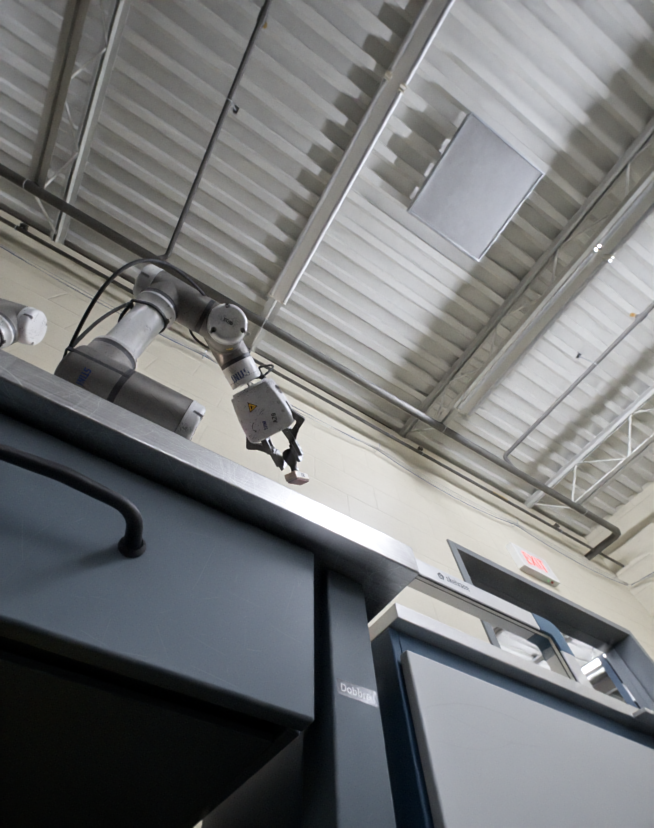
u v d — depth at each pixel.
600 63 2.259
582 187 2.543
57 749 0.285
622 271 2.743
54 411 0.336
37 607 0.232
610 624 2.518
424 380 3.128
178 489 0.374
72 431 0.345
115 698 0.254
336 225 2.654
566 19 2.165
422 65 2.239
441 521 2.413
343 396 3.202
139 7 2.134
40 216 2.610
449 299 2.855
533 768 0.413
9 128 2.417
